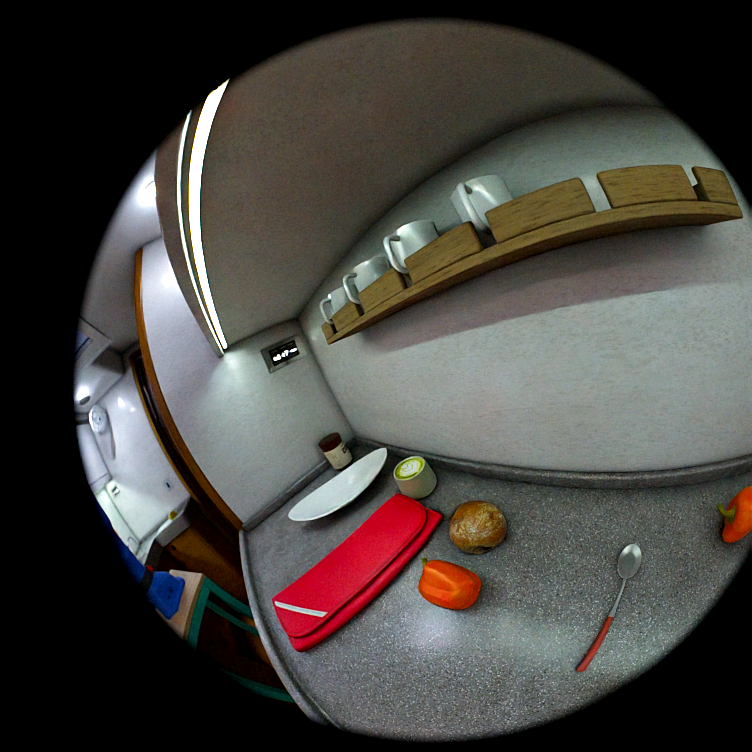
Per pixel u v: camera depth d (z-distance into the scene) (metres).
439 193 0.235
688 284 0.106
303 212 0.193
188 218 0.067
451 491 0.436
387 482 0.541
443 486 0.460
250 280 0.268
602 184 0.083
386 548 0.305
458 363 0.363
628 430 0.226
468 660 0.104
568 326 0.231
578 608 0.120
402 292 0.246
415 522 0.348
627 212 0.082
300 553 0.344
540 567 0.208
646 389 0.191
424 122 0.111
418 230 0.223
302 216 0.200
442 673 0.088
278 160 0.090
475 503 0.322
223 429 0.456
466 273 0.211
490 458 0.425
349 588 0.228
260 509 0.496
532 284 0.235
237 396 0.507
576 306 0.214
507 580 0.210
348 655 0.115
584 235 0.136
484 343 0.316
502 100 0.079
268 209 0.147
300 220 0.206
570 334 0.234
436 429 0.485
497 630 0.139
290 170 0.111
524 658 0.084
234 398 0.498
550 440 0.319
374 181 0.196
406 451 0.600
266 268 0.269
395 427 0.595
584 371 0.242
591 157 0.106
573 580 0.163
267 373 0.597
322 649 0.117
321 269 0.409
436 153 0.171
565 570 0.184
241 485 0.466
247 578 0.230
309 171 0.128
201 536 0.577
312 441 0.700
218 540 0.736
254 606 0.159
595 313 0.203
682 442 0.164
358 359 0.547
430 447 0.537
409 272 0.227
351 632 0.161
